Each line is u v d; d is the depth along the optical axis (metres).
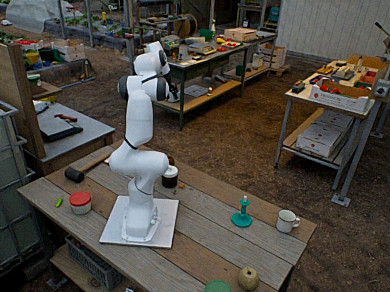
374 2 6.294
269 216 1.635
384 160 3.701
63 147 2.025
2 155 1.682
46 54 5.225
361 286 2.229
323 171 3.448
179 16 6.937
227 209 1.666
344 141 3.449
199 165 3.440
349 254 2.473
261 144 3.896
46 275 2.191
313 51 7.354
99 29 7.887
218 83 4.936
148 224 1.439
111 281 1.791
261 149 3.793
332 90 2.937
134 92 1.322
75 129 2.169
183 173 1.926
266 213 1.653
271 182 3.235
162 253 1.400
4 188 1.736
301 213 2.845
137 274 1.303
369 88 2.869
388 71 2.319
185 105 4.144
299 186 3.195
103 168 1.933
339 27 6.838
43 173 1.946
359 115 2.683
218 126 4.262
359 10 6.497
